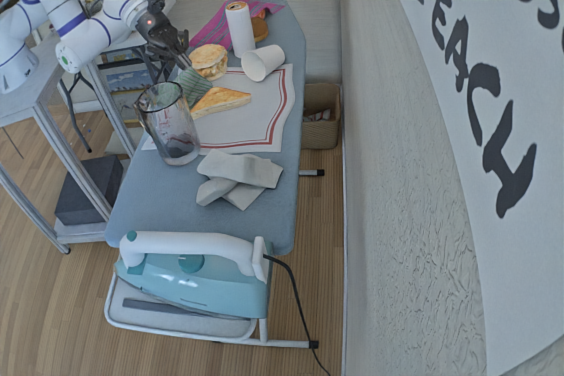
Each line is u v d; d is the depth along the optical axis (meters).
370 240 0.547
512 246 0.091
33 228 1.847
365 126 0.630
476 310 0.119
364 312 0.605
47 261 1.700
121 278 0.622
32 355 1.364
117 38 0.920
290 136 0.783
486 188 0.113
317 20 1.839
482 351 0.106
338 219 1.685
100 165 1.715
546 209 0.072
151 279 0.561
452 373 0.133
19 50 1.043
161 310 0.588
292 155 0.750
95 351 1.391
